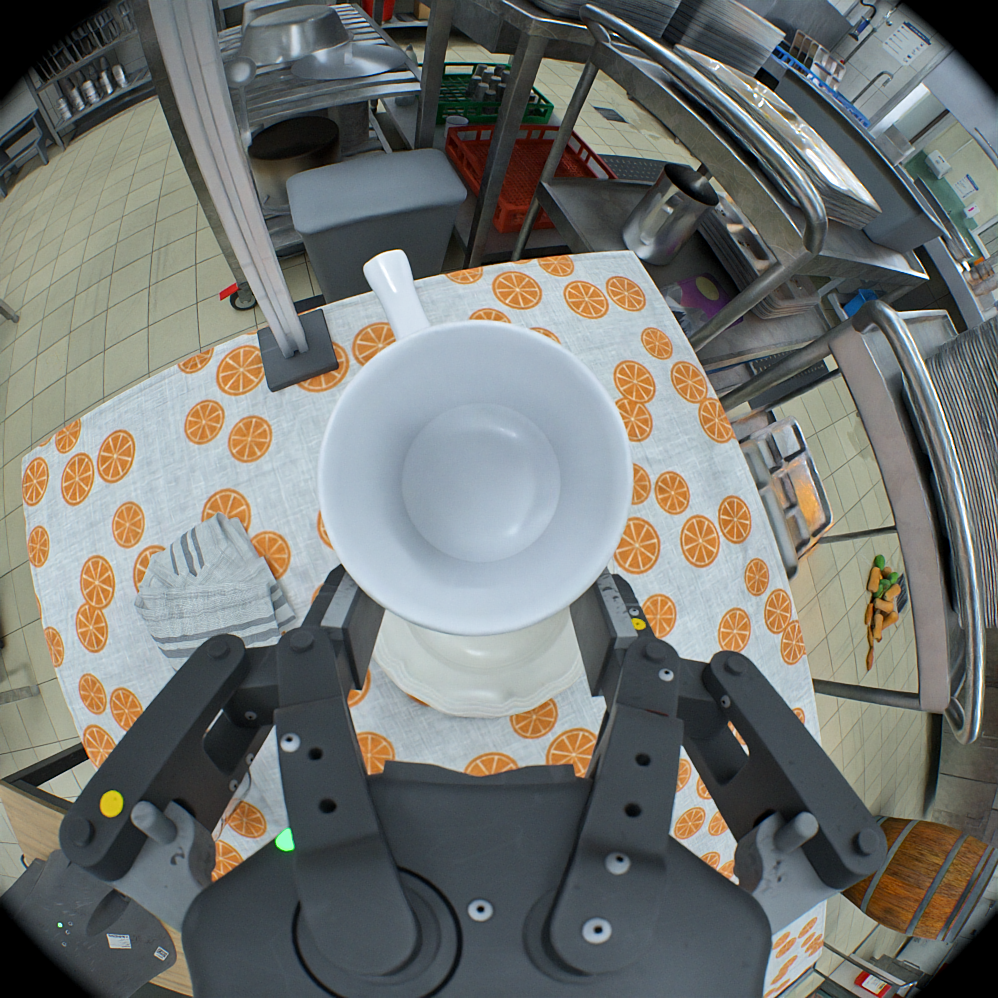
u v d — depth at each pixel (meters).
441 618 0.094
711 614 0.336
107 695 0.210
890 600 1.382
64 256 0.866
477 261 1.022
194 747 0.051
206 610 0.234
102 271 0.914
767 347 0.729
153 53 0.205
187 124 0.081
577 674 0.265
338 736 0.052
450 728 0.273
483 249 0.978
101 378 0.878
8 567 0.682
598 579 0.106
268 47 0.486
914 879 0.654
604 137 1.580
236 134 0.103
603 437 0.099
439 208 0.724
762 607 0.351
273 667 0.073
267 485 0.275
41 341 0.814
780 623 0.353
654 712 0.063
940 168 1.485
